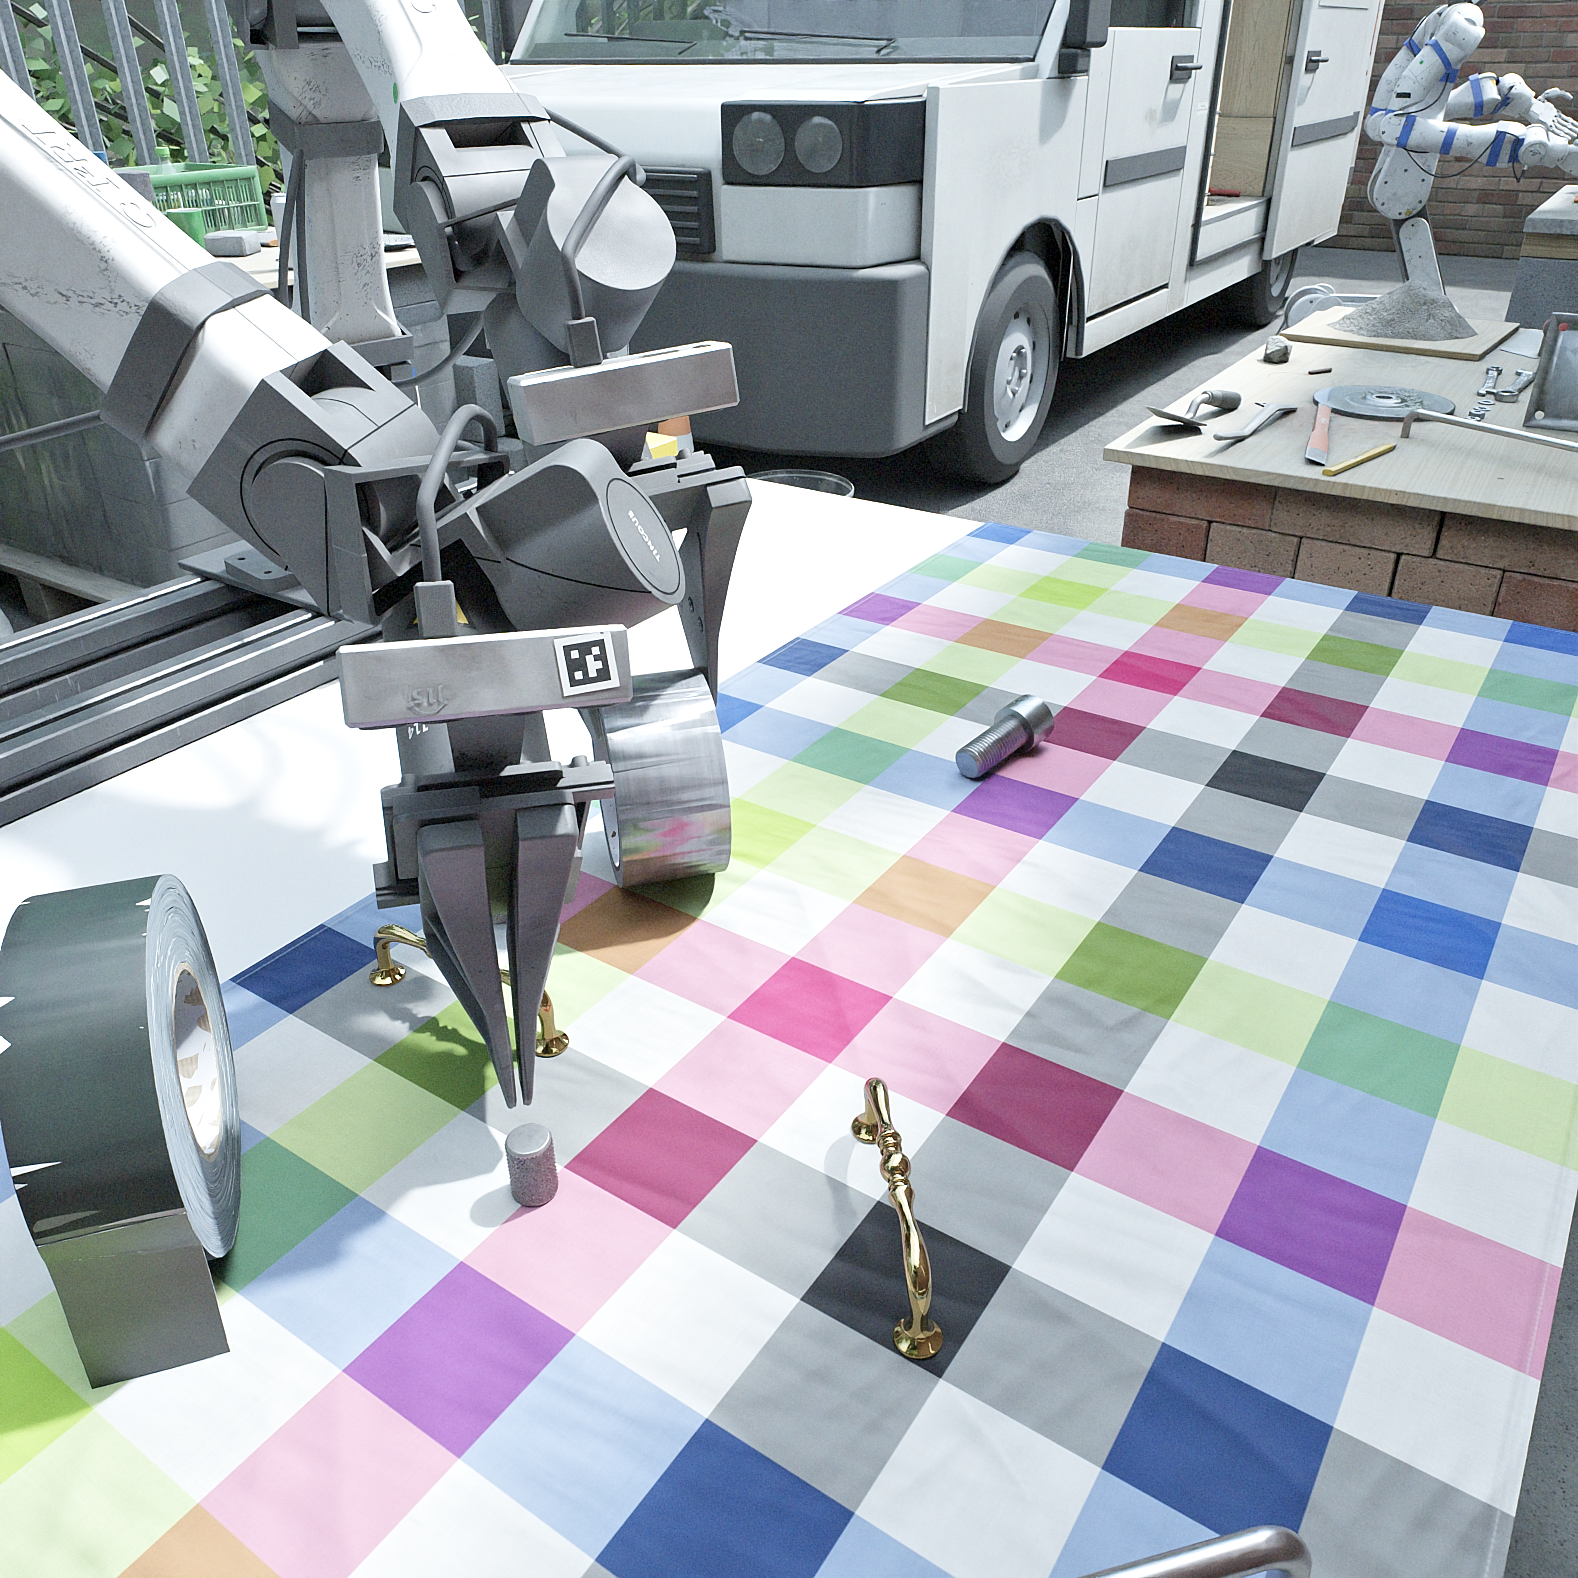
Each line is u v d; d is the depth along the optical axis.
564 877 0.461
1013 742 0.759
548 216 0.534
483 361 3.596
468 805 0.441
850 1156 0.499
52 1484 0.388
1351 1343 0.426
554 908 0.468
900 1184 0.446
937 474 4.093
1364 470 1.504
